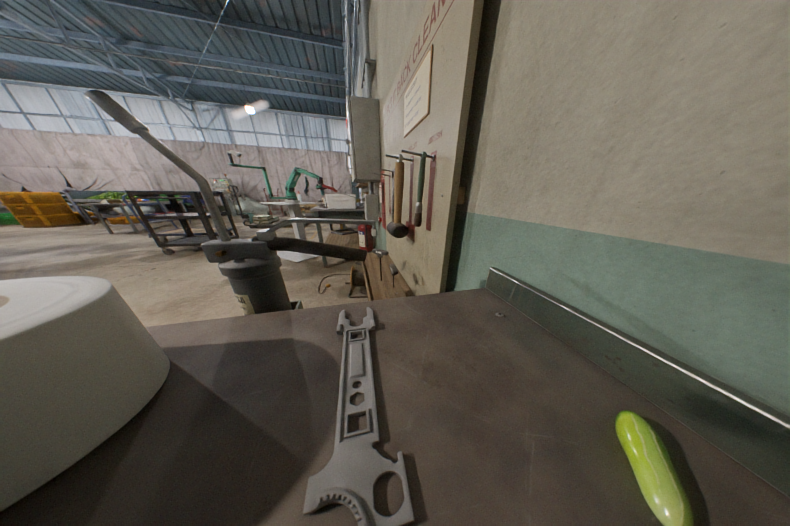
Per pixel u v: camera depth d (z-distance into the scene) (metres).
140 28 3.899
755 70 0.115
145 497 0.104
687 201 0.143
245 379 0.170
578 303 0.222
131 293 1.742
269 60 4.705
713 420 0.130
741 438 0.120
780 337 0.116
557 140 0.226
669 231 0.153
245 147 6.729
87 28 3.716
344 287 1.933
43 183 5.887
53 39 3.210
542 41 0.231
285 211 7.282
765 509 0.105
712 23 0.127
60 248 2.969
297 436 0.132
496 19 0.292
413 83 0.510
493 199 0.336
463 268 0.452
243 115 6.468
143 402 0.145
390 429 0.137
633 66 0.162
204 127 6.361
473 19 0.283
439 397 0.159
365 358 0.191
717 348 0.137
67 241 3.357
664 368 0.148
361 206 2.594
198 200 2.577
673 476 0.106
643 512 0.103
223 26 3.917
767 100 0.113
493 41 0.301
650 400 0.158
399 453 0.120
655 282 0.163
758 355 0.123
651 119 0.156
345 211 2.226
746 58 0.118
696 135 0.137
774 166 0.113
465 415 0.146
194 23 3.830
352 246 2.507
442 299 0.307
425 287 0.594
